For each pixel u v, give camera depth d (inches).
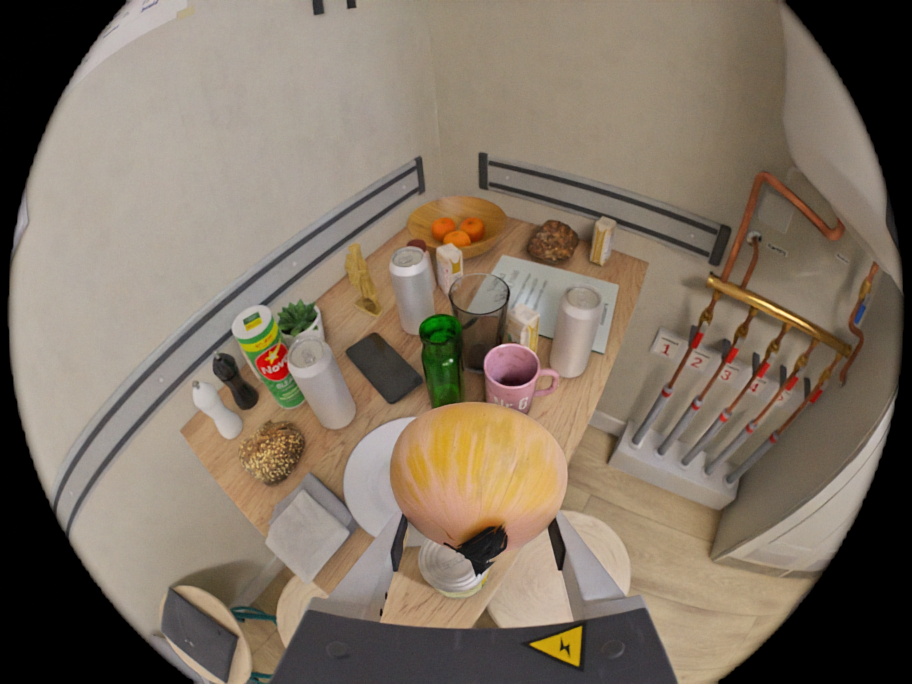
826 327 23.42
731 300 29.91
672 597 32.84
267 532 17.77
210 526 27.48
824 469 19.15
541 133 32.01
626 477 46.68
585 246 35.20
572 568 4.79
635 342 40.18
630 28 21.29
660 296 34.88
